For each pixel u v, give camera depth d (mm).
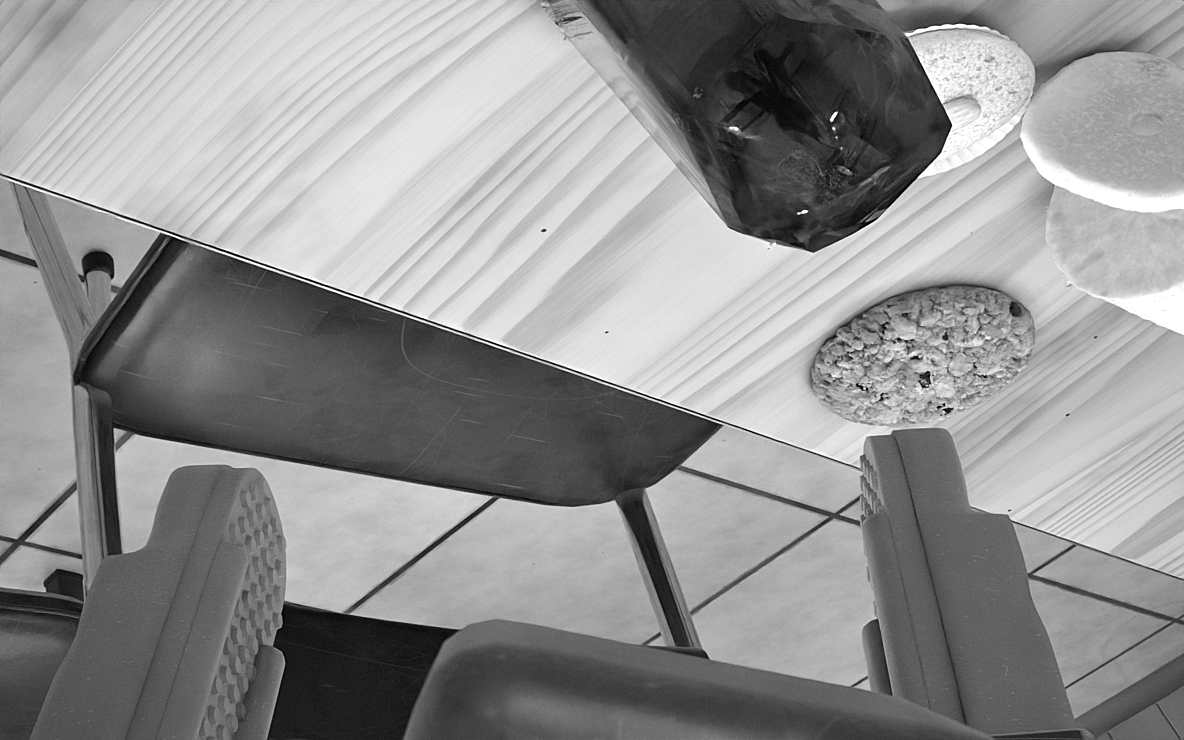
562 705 64
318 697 864
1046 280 644
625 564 2029
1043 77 557
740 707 66
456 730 64
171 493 224
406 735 67
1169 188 520
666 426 1119
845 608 2246
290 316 954
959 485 213
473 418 1064
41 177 489
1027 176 595
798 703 67
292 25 470
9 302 1463
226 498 222
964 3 523
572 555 1986
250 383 989
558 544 1962
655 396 643
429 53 490
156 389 975
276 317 952
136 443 1650
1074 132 535
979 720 172
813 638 2290
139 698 186
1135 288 555
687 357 628
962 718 173
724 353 632
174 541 213
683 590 2108
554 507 1902
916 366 640
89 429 943
